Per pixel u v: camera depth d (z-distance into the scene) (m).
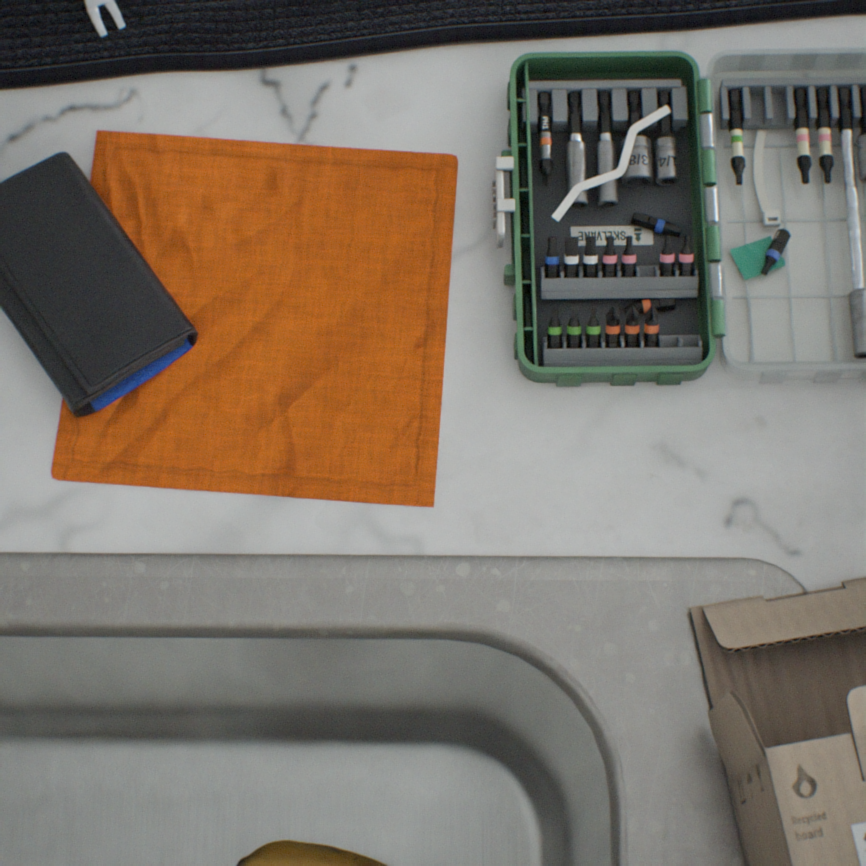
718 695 0.918
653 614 0.935
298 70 1.021
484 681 1.001
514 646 0.932
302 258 0.989
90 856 1.097
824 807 0.823
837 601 0.925
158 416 0.964
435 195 0.999
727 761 0.896
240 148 1.007
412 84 1.019
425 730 1.103
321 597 0.936
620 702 0.922
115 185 1.000
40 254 0.961
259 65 1.017
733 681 0.920
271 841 1.100
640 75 1.016
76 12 1.026
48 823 1.102
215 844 1.099
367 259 0.989
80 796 1.106
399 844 1.100
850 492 0.955
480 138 1.010
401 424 0.963
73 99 1.015
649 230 0.991
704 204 0.976
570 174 0.988
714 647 0.924
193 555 0.942
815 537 0.949
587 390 0.970
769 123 1.002
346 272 0.987
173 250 0.990
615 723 0.919
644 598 0.937
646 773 0.913
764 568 0.940
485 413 0.966
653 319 0.958
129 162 1.004
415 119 1.013
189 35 1.018
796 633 0.909
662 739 0.917
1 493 0.953
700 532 0.949
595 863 0.957
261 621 0.933
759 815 0.860
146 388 0.968
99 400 0.963
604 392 0.970
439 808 1.105
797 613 0.920
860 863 0.816
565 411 0.967
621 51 1.001
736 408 0.968
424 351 0.975
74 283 0.956
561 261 0.986
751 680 0.920
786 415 0.967
